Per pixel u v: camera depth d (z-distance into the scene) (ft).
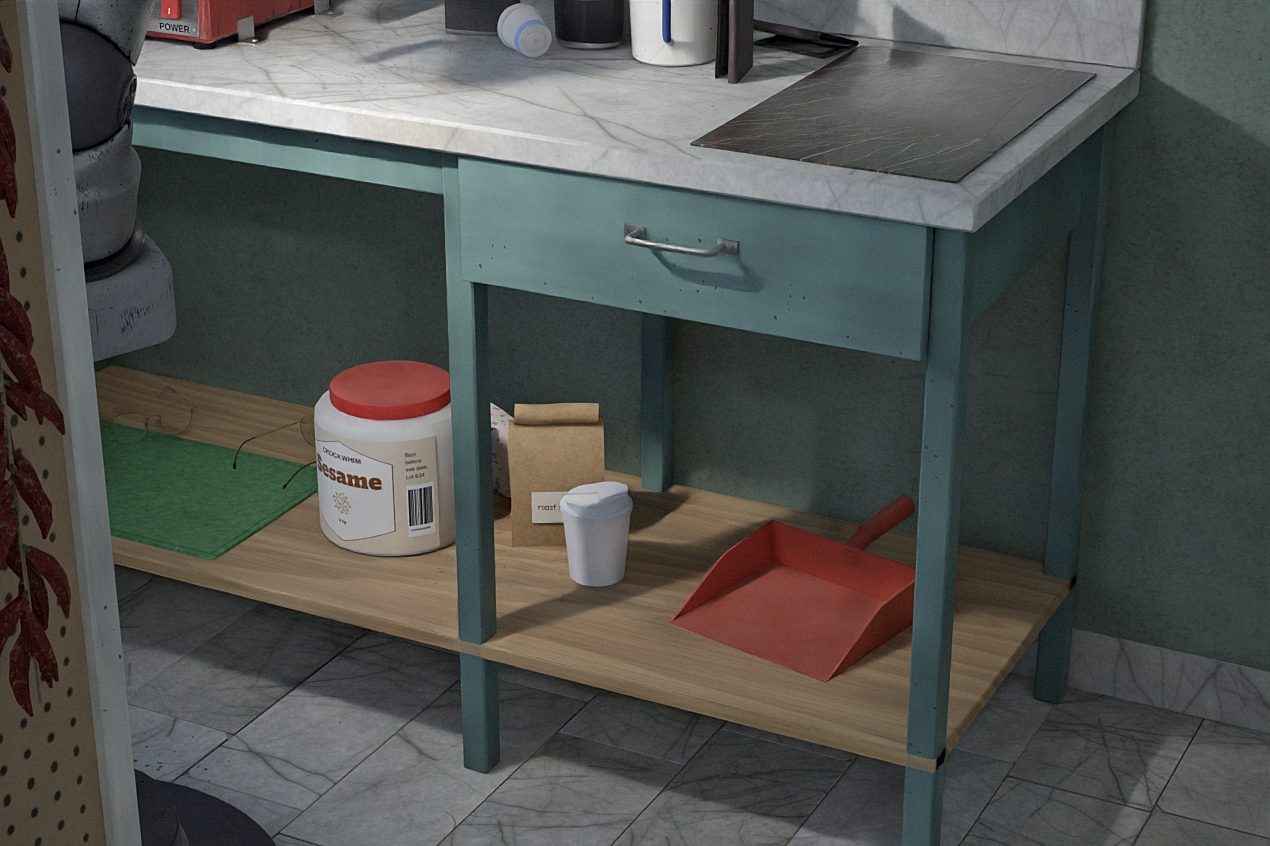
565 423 9.655
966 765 9.295
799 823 8.908
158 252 6.870
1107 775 9.226
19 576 5.197
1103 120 8.431
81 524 5.526
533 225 8.117
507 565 9.611
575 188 7.984
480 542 8.823
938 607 7.987
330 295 10.966
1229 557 9.335
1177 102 8.771
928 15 9.047
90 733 5.752
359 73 8.701
